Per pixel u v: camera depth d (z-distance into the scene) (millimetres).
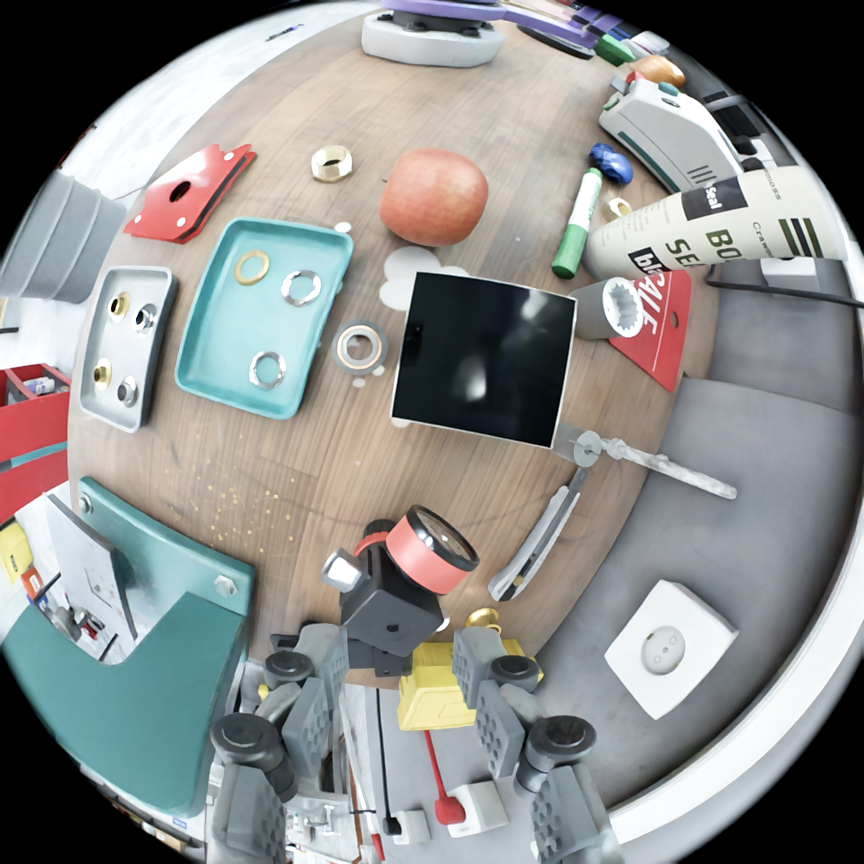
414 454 200
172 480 168
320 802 597
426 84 111
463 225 124
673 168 131
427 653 235
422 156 97
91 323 102
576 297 178
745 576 122
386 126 127
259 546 195
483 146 145
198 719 84
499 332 120
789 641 56
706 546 168
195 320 136
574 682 228
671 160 122
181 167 86
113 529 145
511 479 220
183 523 177
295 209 139
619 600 232
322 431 184
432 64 97
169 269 127
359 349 176
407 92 114
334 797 588
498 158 150
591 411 219
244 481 181
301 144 120
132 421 142
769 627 81
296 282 152
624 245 138
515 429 128
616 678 188
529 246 176
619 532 265
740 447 158
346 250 149
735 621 113
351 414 185
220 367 155
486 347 122
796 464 99
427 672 208
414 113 125
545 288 186
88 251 398
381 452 196
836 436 59
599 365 210
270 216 137
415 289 121
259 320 154
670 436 240
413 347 126
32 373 399
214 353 152
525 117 136
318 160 122
